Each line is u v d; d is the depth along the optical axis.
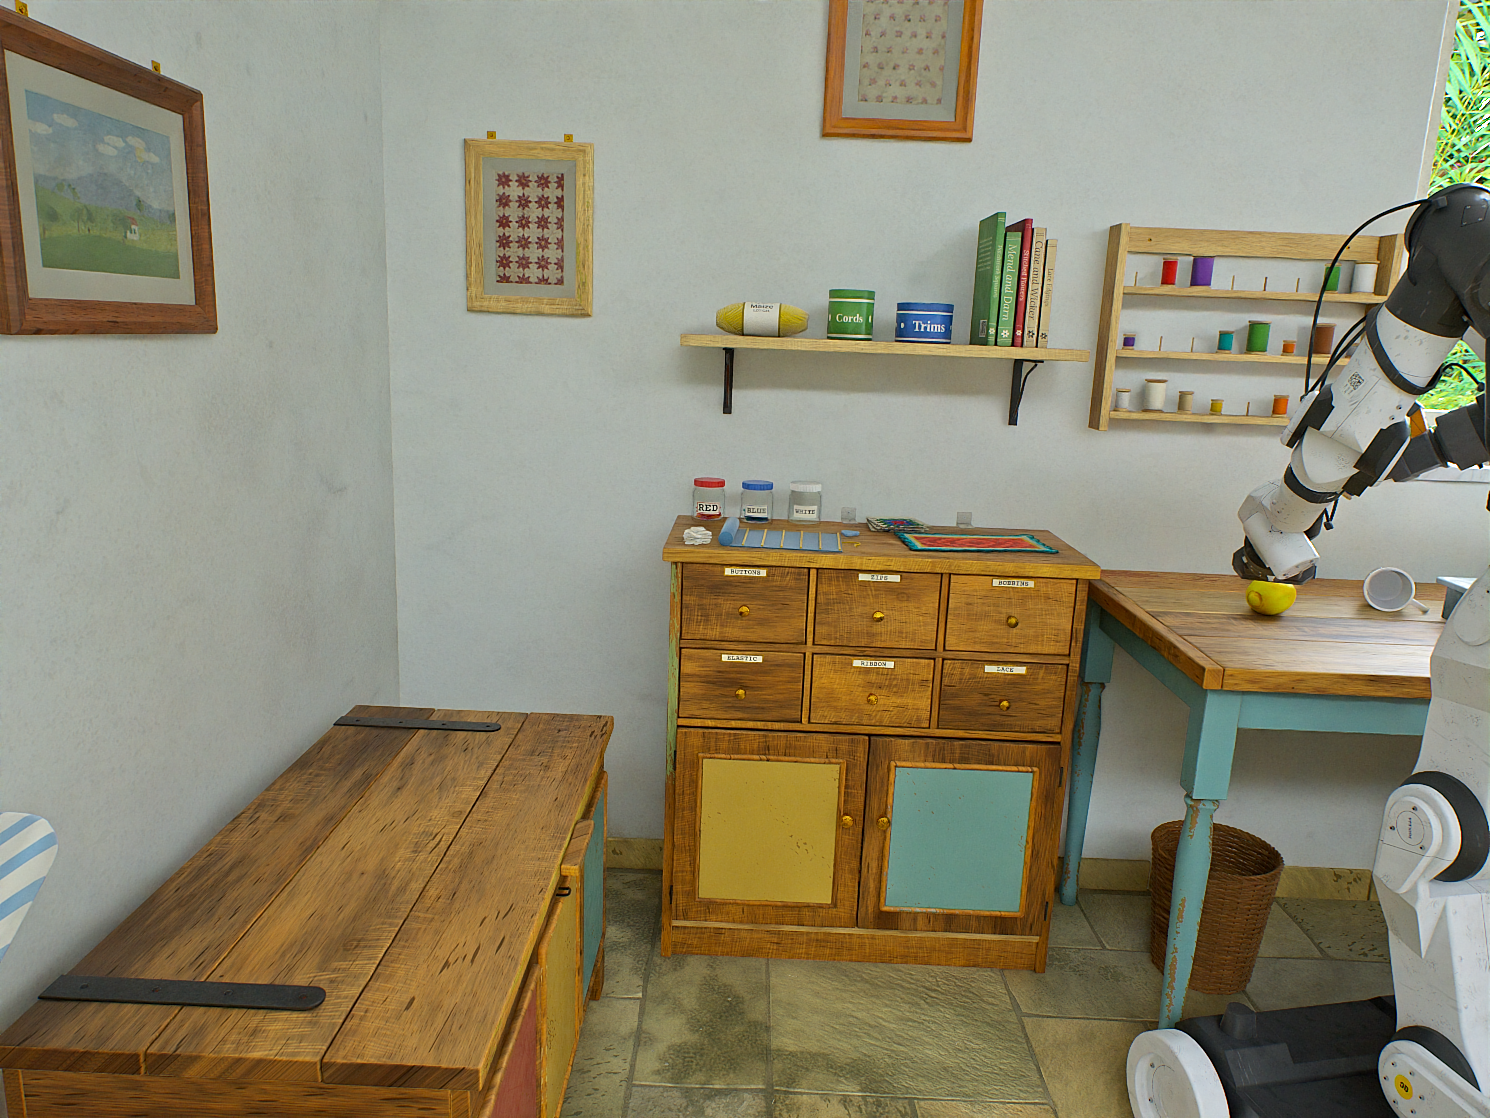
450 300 2.228
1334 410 1.305
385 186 2.182
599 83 2.133
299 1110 1.043
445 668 2.400
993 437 2.269
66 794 1.235
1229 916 2.028
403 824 1.492
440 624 2.379
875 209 2.175
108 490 1.291
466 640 2.386
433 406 2.276
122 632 1.333
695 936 2.138
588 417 2.275
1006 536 2.171
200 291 1.458
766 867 2.068
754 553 1.944
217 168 1.516
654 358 2.246
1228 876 2.001
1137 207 2.165
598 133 2.153
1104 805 2.442
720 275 2.208
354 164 2.020
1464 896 1.419
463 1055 1.028
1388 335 1.232
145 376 1.359
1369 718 1.676
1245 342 2.218
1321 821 2.441
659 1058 1.841
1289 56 2.100
